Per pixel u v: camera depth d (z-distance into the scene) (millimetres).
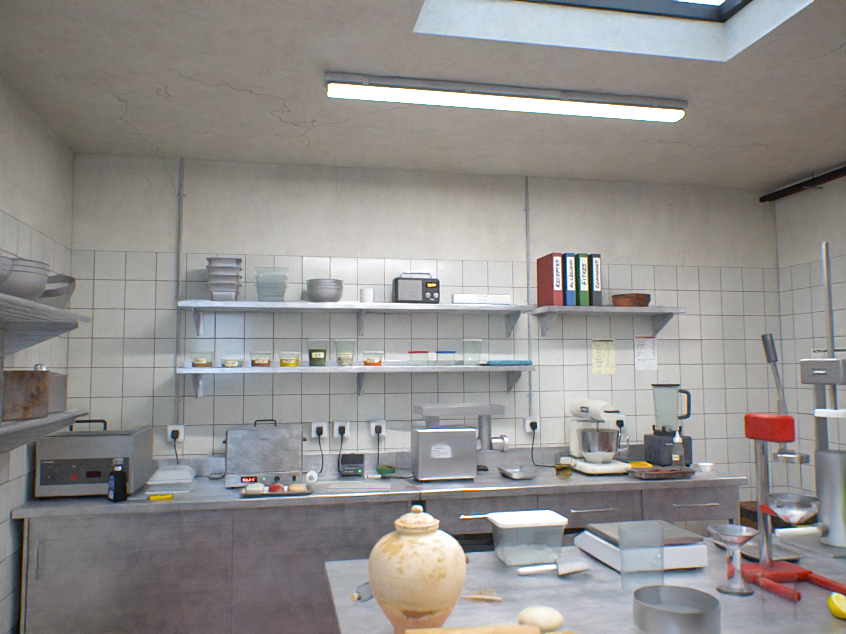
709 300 4267
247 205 3740
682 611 1522
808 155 3706
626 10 2474
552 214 4099
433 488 3174
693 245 4275
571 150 3594
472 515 3175
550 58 2523
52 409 2566
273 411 3685
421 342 3877
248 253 3722
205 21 2239
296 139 3394
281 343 3720
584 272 3834
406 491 3101
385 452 3769
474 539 3632
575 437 3817
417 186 3943
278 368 3430
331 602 1687
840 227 3896
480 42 2396
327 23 2257
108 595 2864
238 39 2362
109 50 2437
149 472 3381
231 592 2962
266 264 3736
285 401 3701
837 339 3909
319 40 2373
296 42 2387
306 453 3702
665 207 4255
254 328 3697
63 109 2985
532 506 3237
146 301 3596
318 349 3525
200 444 3596
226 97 2865
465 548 3452
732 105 2989
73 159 3565
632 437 4093
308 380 3734
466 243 3976
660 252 4225
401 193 3920
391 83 2664
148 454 3351
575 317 4078
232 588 2982
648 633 1430
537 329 4023
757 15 2389
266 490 3130
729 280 4307
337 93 2654
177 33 2317
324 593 3058
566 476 3499
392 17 2221
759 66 2602
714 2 2535
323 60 2527
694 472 3416
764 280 4358
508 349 3978
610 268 4148
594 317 4103
